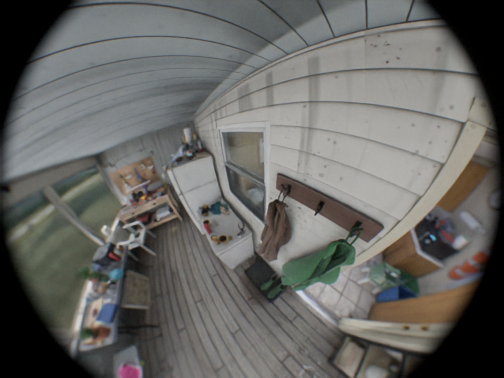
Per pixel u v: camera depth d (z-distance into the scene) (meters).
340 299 0.621
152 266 1.122
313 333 0.382
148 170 1.765
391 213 0.149
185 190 1.321
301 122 0.340
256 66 0.320
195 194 1.444
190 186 1.351
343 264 0.241
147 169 1.742
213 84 0.471
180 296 0.825
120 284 0.380
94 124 0.220
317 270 0.334
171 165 1.255
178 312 0.616
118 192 1.364
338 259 0.259
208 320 0.610
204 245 1.710
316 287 0.888
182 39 0.107
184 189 1.307
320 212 0.386
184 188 1.302
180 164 1.219
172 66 0.201
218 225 1.213
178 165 1.193
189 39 0.115
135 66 0.116
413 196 0.093
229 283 1.114
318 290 0.841
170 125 1.723
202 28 0.093
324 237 0.413
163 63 0.166
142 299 0.535
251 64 0.301
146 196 1.695
